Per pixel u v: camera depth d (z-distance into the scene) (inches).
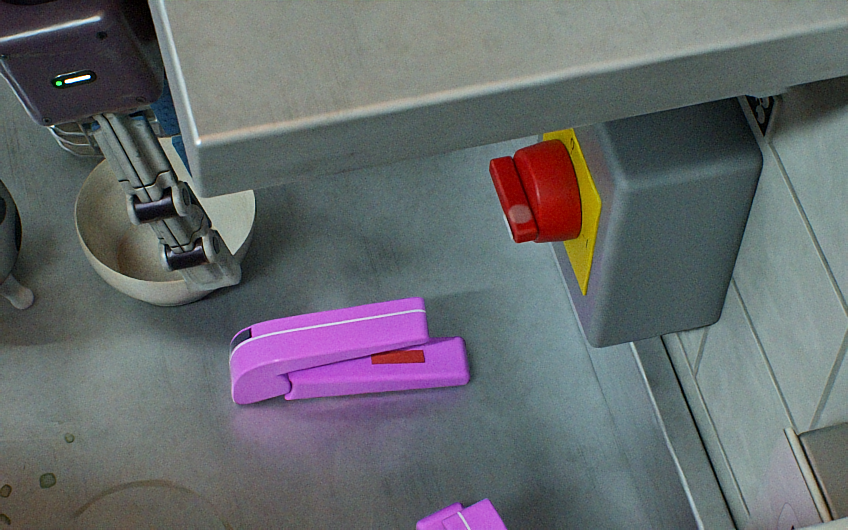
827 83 29.51
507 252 45.37
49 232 45.27
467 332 44.13
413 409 42.98
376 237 45.49
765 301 34.09
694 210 33.35
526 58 22.90
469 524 39.09
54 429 42.42
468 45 22.98
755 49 23.33
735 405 36.84
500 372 43.57
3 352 43.45
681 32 23.20
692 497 38.45
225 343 43.76
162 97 37.43
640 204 32.77
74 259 44.88
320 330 41.83
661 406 39.56
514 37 23.08
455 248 45.39
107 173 44.29
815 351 32.22
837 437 30.44
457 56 22.89
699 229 33.89
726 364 36.88
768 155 32.54
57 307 44.15
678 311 36.00
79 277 44.61
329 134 22.53
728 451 37.82
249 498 41.65
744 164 32.70
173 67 22.73
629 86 23.28
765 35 23.25
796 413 33.69
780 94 31.45
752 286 34.59
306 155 22.74
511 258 45.28
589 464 42.36
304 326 41.93
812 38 23.45
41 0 31.65
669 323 36.27
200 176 22.57
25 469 41.86
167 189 35.11
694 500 38.41
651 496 41.03
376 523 41.42
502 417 42.94
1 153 46.49
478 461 42.32
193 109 22.33
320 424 42.70
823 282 31.27
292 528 41.29
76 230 45.33
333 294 44.58
